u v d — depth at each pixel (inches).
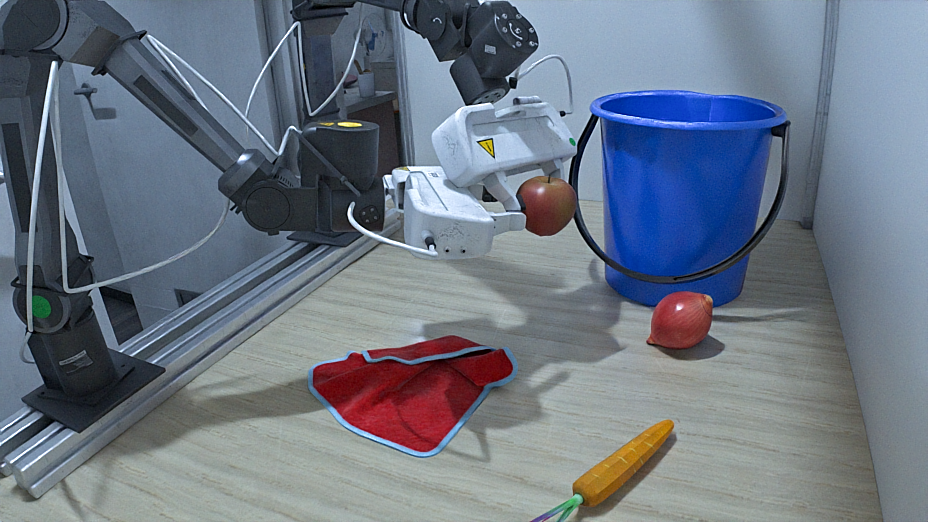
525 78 46.77
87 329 22.61
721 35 39.66
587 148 47.13
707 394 24.70
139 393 24.48
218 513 19.69
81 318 22.56
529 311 32.36
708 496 19.44
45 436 21.04
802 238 39.56
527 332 30.36
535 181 25.03
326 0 30.77
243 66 64.52
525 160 25.27
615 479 19.41
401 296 34.75
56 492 20.23
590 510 19.38
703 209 28.64
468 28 24.91
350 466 21.93
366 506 20.04
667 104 35.56
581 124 46.52
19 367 30.92
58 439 20.91
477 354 28.44
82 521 18.96
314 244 39.63
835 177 34.22
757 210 30.35
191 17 64.05
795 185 41.69
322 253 37.83
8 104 18.19
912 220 19.25
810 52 37.62
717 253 29.86
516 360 28.08
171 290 84.54
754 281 34.06
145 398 25.08
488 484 20.82
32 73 17.94
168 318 30.10
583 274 36.21
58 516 19.08
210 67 66.03
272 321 32.64
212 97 67.68
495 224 22.66
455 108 50.25
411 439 23.11
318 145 21.53
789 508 18.46
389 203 50.76
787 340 28.02
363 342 30.22
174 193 76.18
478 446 22.72
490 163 23.69
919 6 18.94
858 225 27.41
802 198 41.83
